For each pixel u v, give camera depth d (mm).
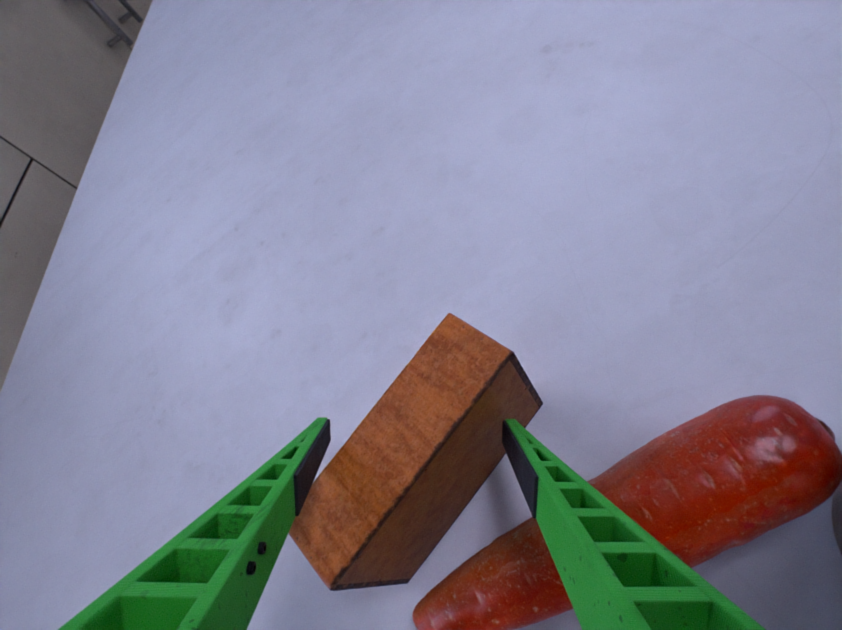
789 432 132
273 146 396
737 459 134
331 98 390
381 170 321
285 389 270
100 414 334
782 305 181
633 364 196
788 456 130
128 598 77
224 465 265
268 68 467
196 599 77
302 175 358
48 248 675
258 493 119
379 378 246
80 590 269
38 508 318
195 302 344
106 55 887
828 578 142
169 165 465
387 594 196
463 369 157
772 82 225
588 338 209
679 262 206
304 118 394
